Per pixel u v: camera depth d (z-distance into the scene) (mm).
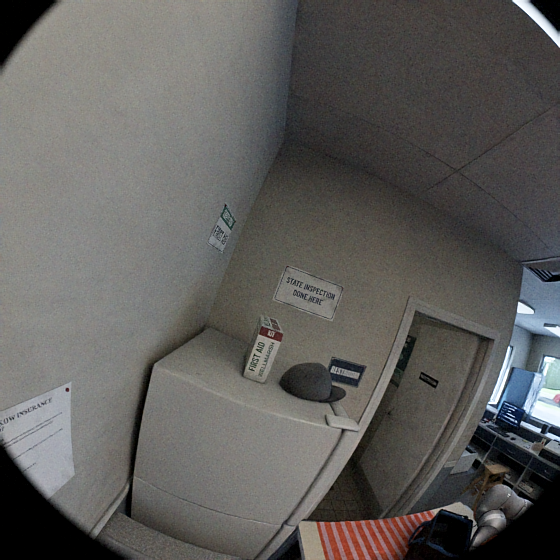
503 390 3245
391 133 921
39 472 101
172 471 462
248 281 1182
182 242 558
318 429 525
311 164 1294
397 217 1296
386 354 1187
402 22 410
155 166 332
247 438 506
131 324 414
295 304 1184
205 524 427
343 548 478
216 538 414
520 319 2867
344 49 596
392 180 1281
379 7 390
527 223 926
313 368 740
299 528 604
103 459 312
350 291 1217
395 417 1891
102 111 176
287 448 510
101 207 245
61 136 138
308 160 1296
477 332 1239
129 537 232
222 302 1158
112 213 272
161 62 217
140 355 485
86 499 198
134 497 415
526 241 1071
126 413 442
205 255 777
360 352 1179
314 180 1282
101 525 203
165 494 439
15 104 69
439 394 1504
